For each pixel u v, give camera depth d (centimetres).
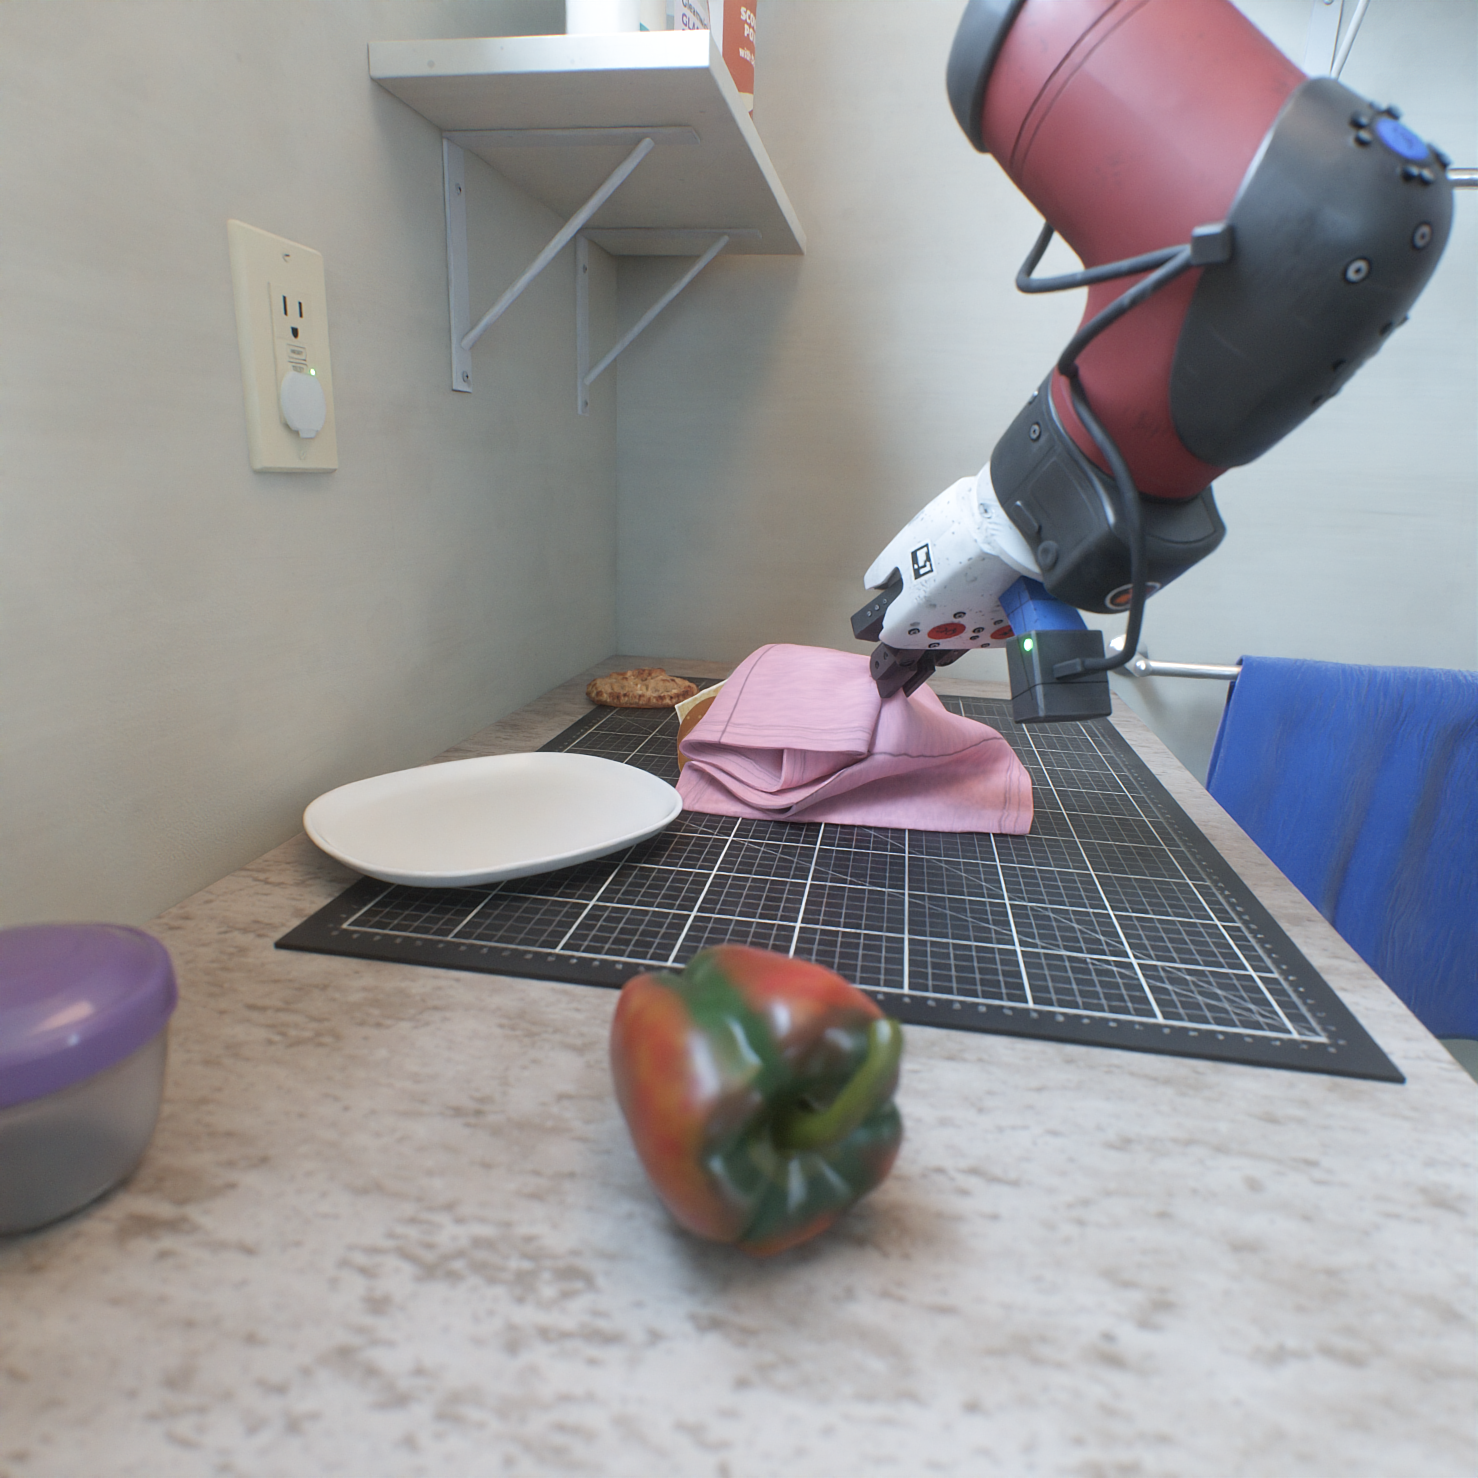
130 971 26.8
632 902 46.5
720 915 45.5
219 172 44.2
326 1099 31.9
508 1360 22.8
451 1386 22.2
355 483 56.9
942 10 89.6
